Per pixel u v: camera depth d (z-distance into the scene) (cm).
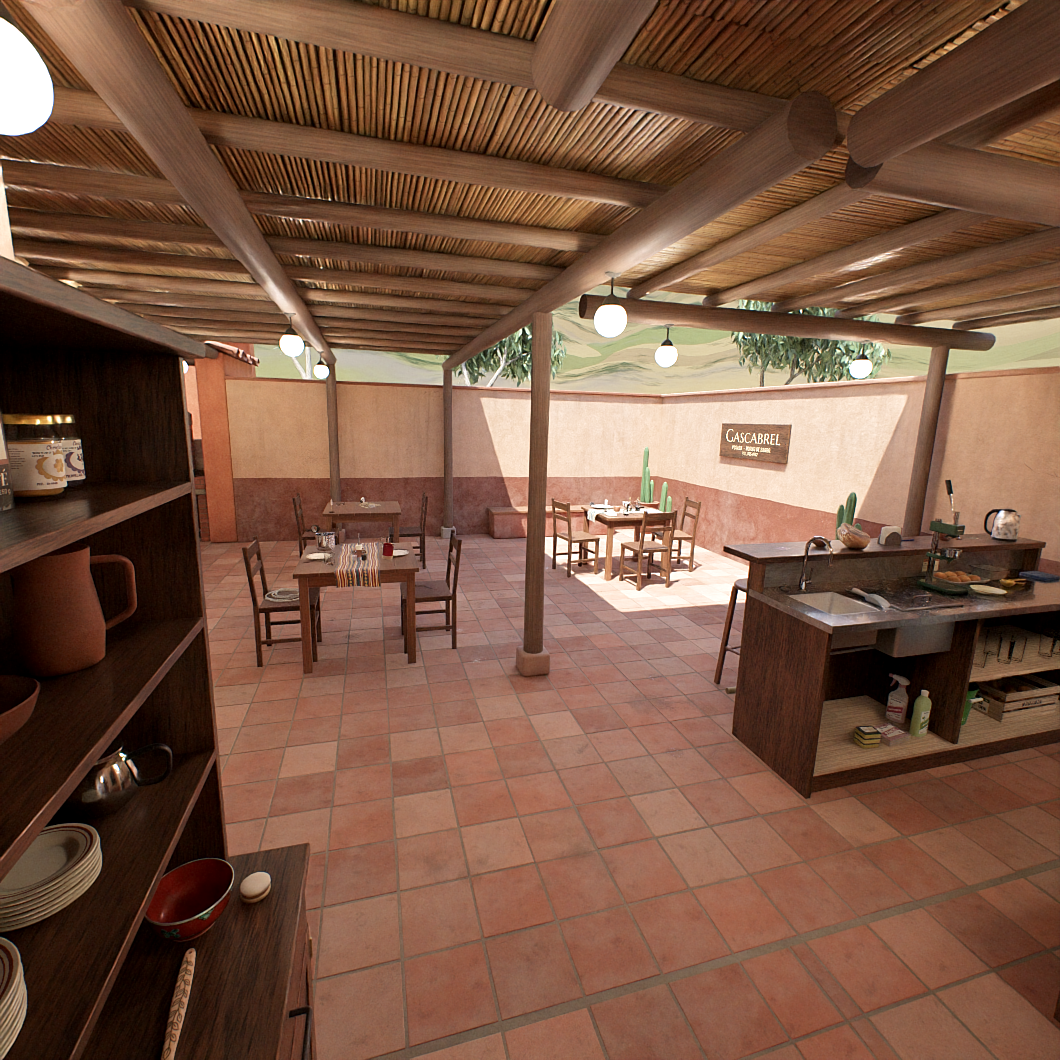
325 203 234.7
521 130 176.9
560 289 300.8
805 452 616.4
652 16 126.9
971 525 447.3
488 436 844.4
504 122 173.0
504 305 444.5
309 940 124.1
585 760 297.2
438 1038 162.5
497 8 128.8
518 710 346.5
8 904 68.1
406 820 249.7
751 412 701.9
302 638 382.2
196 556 101.6
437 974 181.1
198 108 169.8
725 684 388.4
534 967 184.2
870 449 536.0
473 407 829.6
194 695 106.1
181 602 102.4
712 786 278.6
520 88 155.0
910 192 159.6
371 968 182.7
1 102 76.0
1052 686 332.9
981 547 341.9
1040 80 106.1
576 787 275.1
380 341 651.5
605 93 141.3
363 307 481.4
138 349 86.2
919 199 163.7
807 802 268.7
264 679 378.3
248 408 744.8
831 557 285.2
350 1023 165.8
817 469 600.5
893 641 281.5
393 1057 157.5
